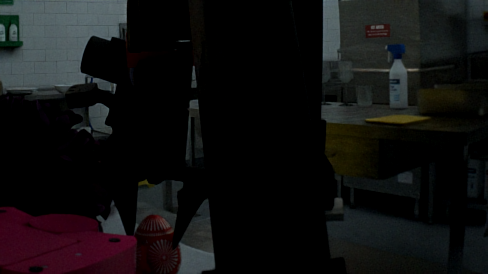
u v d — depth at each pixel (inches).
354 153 72.87
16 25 175.02
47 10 182.27
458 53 140.75
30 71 177.17
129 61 23.64
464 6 146.71
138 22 21.97
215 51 11.53
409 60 131.31
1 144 25.33
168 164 22.27
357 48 144.81
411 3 131.28
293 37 11.91
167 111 22.74
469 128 61.28
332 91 151.77
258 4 12.06
